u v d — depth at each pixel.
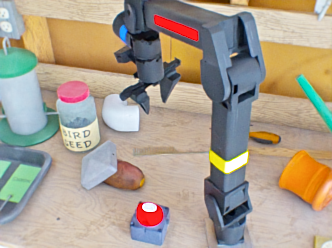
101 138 1.098
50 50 1.294
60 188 0.963
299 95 1.188
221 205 0.757
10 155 1.026
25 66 0.975
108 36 1.225
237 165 0.716
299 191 0.887
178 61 0.930
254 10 0.948
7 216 0.852
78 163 1.026
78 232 0.868
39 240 0.853
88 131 1.014
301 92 1.180
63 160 1.035
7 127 1.118
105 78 1.183
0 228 0.877
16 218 0.897
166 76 0.907
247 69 0.609
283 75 1.160
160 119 1.158
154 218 0.819
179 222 0.885
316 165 0.881
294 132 1.111
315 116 1.085
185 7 0.675
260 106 1.109
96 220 0.891
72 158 1.040
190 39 0.646
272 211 0.906
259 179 0.980
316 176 0.862
